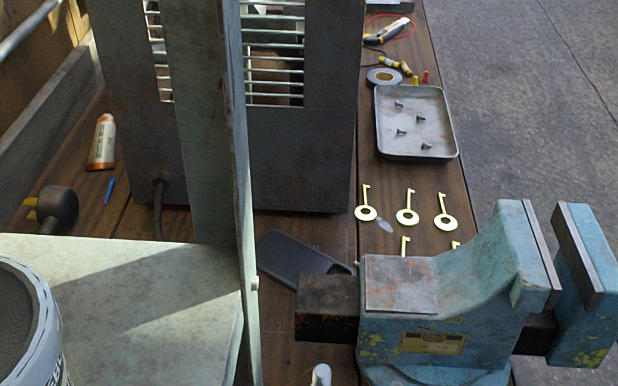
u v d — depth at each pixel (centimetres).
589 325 58.7
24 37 88.5
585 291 53.8
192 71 26.1
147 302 30.2
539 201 228.7
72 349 27.9
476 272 59.9
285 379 66.7
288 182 82.6
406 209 89.1
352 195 92.3
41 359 17.8
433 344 61.7
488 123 271.8
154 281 31.3
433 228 86.6
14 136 86.3
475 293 58.3
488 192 232.5
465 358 63.1
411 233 85.7
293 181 82.4
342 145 77.6
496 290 55.7
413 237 85.1
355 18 65.7
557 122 273.3
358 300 63.4
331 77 70.9
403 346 62.3
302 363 68.4
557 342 61.5
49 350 18.4
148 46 69.8
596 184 237.5
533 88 297.9
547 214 222.8
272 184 83.0
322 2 64.8
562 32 351.3
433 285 61.9
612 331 59.1
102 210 88.6
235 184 26.2
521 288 52.6
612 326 58.6
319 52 68.8
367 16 146.7
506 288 55.0
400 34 138.7
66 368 21.7
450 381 63.0
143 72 72.2
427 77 119.9
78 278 31.4
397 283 62.1
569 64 319.1
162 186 82.0
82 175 95.2
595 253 55.5
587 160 250.3
